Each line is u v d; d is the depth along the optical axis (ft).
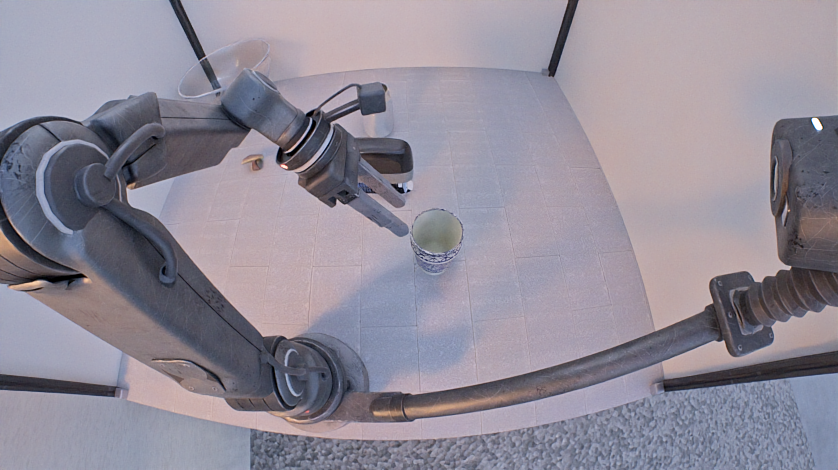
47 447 0.955
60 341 0.963
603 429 3.503
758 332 0.465
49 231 0.192
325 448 3.484
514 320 1.568
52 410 1.047
